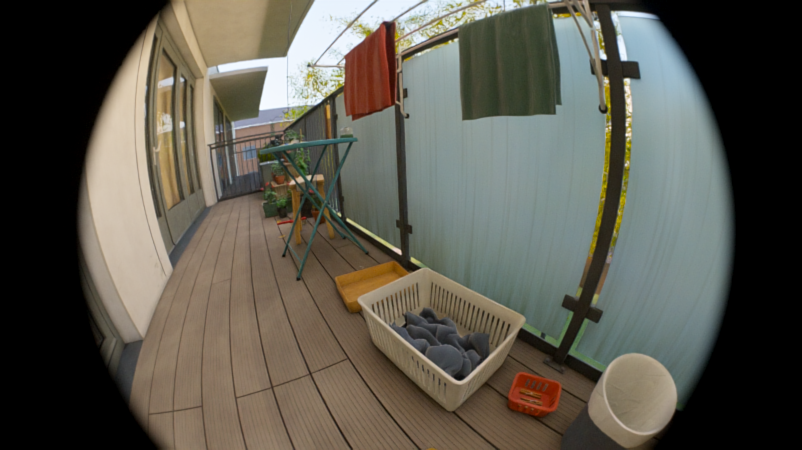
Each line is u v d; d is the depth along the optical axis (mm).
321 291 1126
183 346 651
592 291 511
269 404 528
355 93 674
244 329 829
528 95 425
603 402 259
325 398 583
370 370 698
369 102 598
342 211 1965
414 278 898
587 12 280
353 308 965
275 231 1953
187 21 1114
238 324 852
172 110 1716
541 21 319
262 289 1122
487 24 424
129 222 702
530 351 711
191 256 1478
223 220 2404
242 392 543
